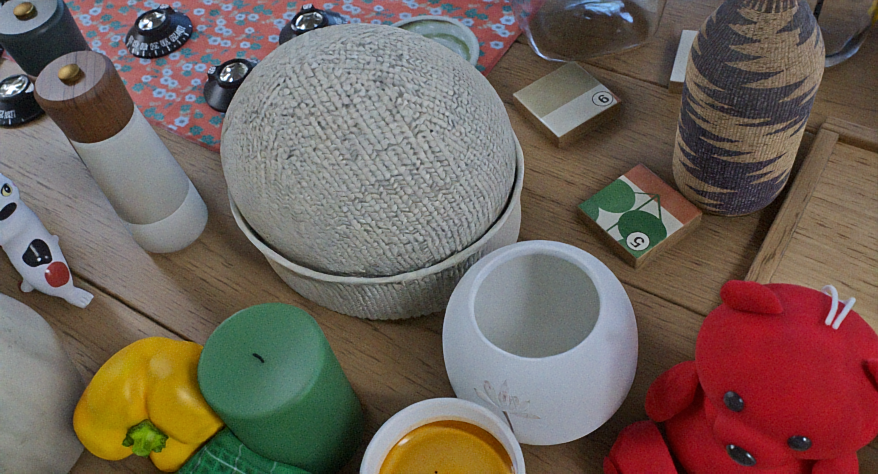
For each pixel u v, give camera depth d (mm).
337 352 532
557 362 403
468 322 423
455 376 438
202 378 419
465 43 664
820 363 328
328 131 448
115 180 533
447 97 462
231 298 568
